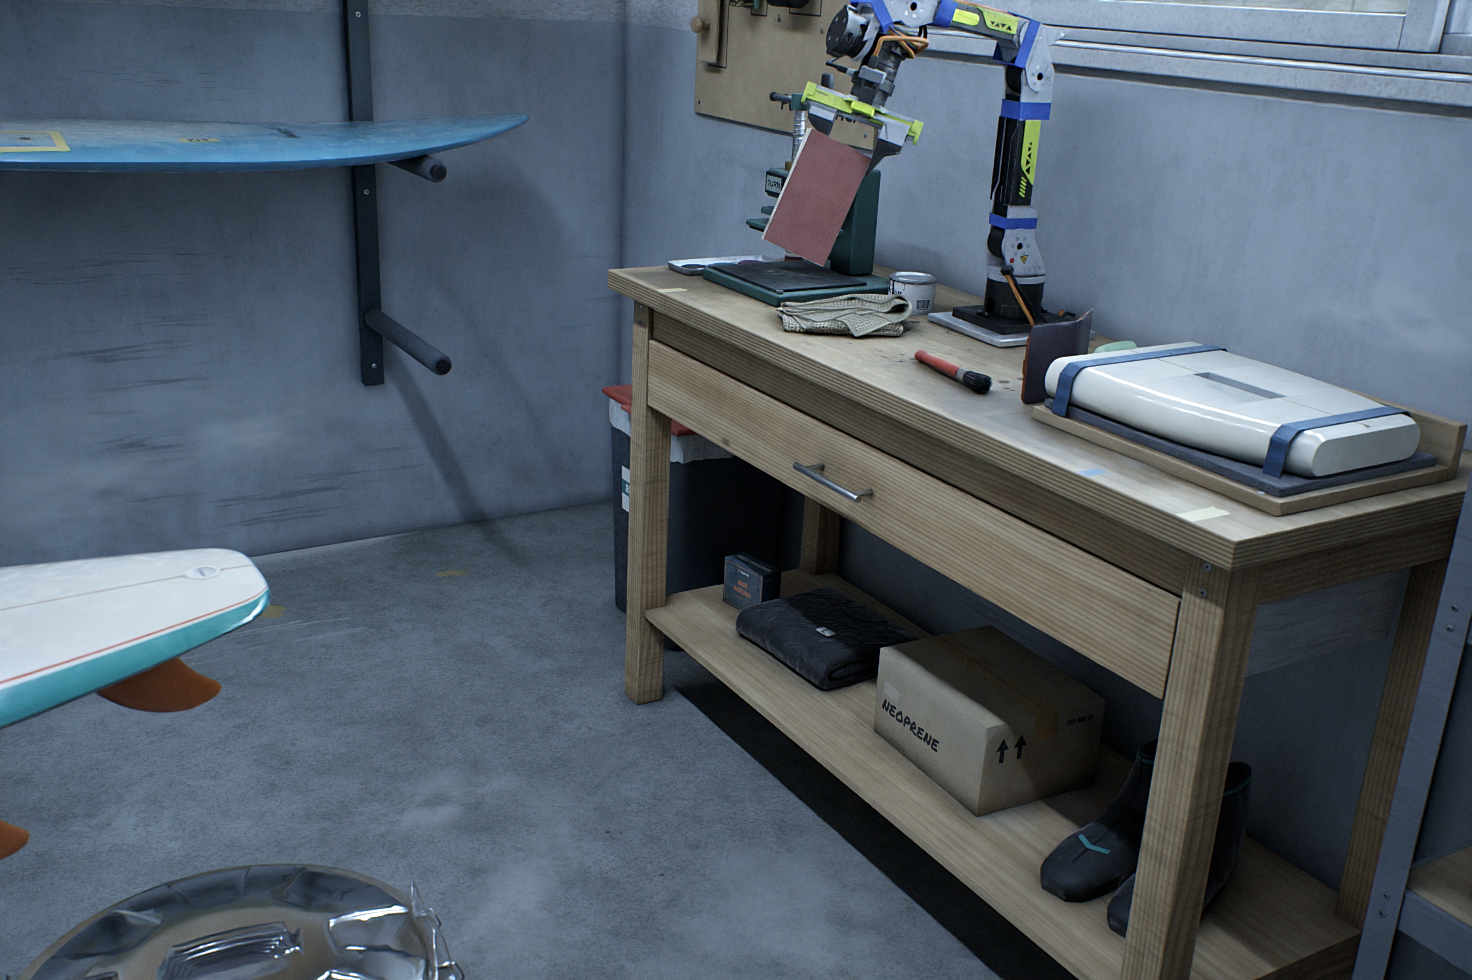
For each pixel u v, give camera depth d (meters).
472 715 2.904
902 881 2.442
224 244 3.337
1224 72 2.095
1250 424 1.657
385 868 2.409
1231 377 1.835
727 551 3.182
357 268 3.504
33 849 2.420
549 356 3.863
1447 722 1.957
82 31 3.055
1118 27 2.384
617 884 2.396
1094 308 2.404
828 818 2.612
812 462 2.278
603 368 3.961
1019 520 1.885
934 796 2.296
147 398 3.359
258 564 3.562
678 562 3.130
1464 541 1.506
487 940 2.245
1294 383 1.821
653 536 2.858
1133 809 2.132
